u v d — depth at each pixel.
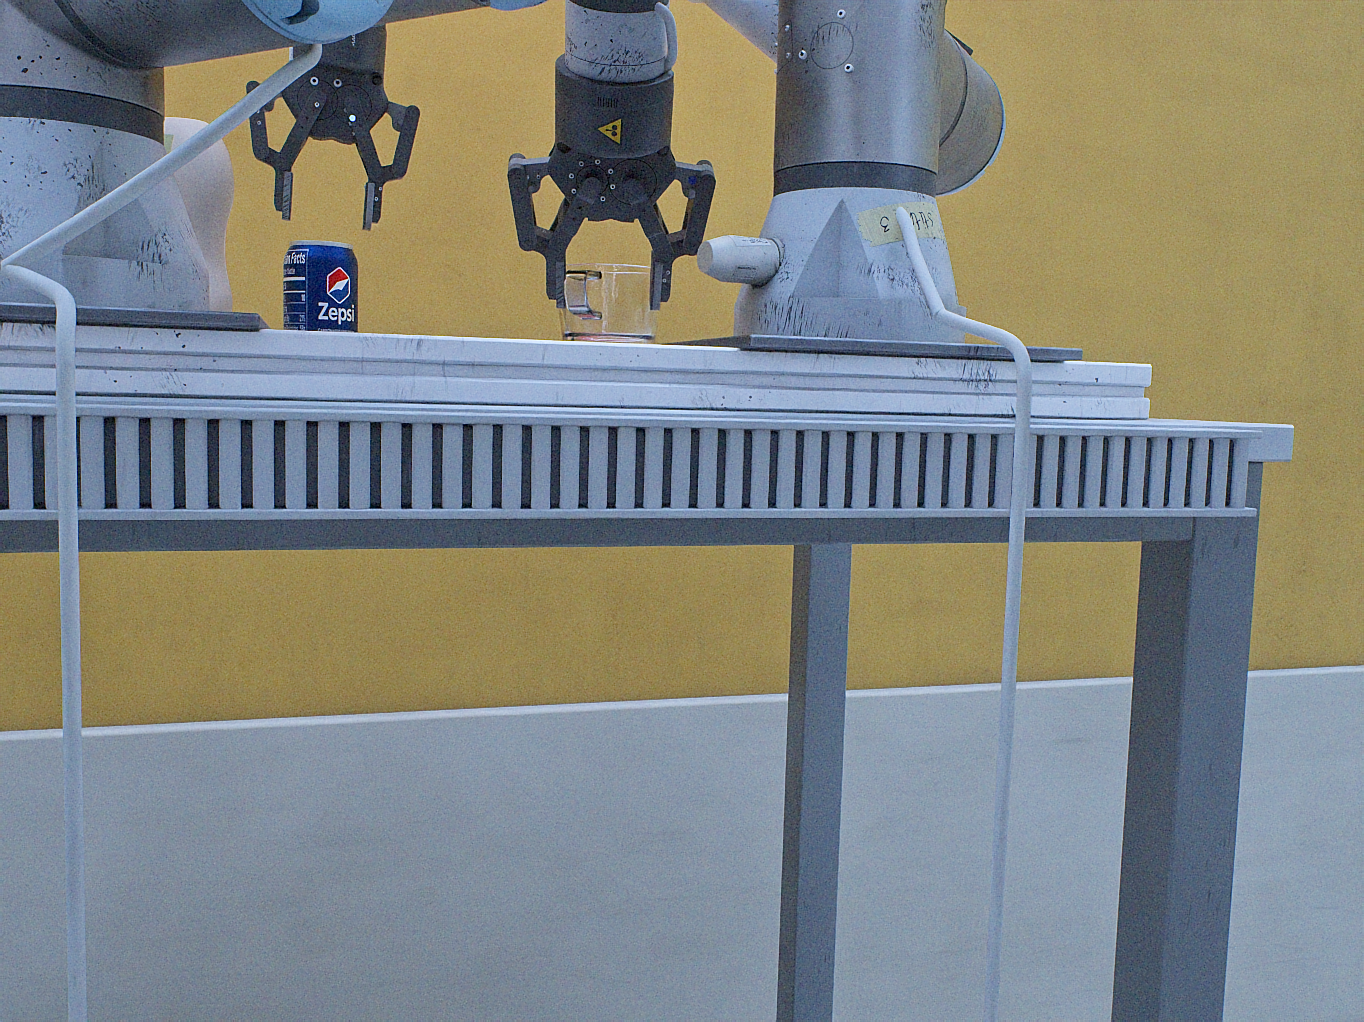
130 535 0.515
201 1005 1.282
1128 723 1.589
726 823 1.436
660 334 1.371
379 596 1.309
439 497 0.514
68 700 0.451
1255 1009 1.698
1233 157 1.569
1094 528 0.651
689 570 1.408
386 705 1.322
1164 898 0.693
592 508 0.530
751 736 1.435
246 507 0.497
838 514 0.563
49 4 0.503
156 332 0.512
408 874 1.332
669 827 1.416
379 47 0.986
